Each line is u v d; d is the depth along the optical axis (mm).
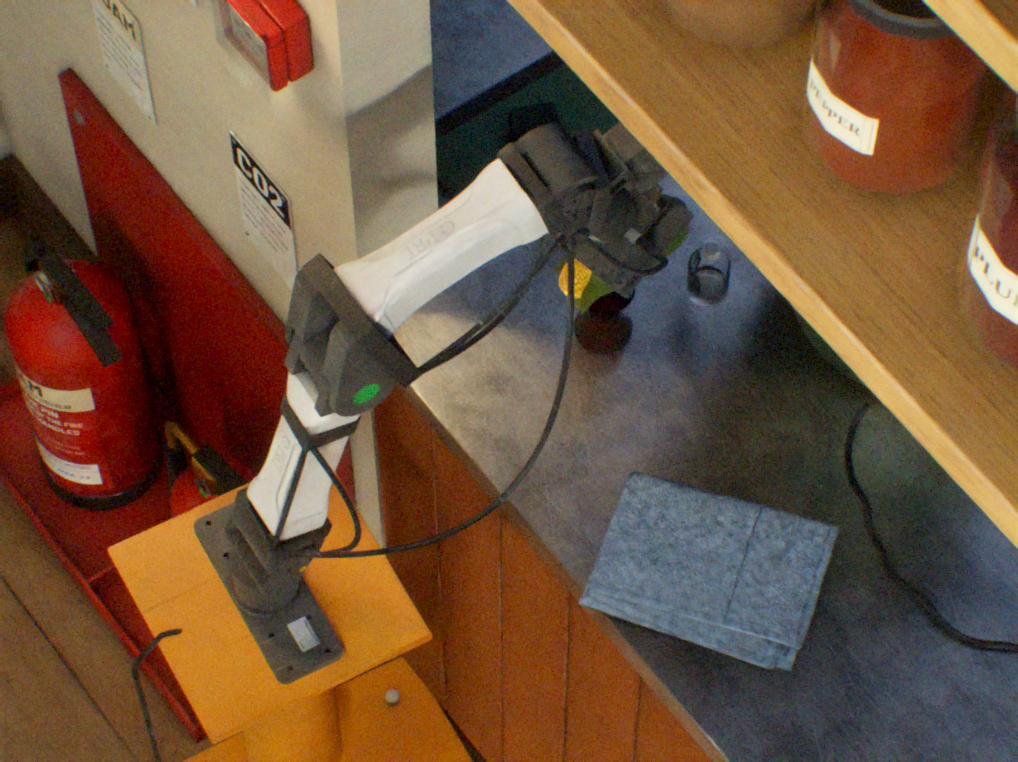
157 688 3883
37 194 4137
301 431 2696
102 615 3935
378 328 2592
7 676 3907
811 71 1597
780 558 2966
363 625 2937
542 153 2596
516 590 3246
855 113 1576
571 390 3081
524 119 3986
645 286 3142
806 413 3066
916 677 2919
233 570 2891
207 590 2956
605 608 2949
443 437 3084
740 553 2969
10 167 4165
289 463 2746
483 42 3300
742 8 1642
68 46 3589
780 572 2959
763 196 1643
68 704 3887
